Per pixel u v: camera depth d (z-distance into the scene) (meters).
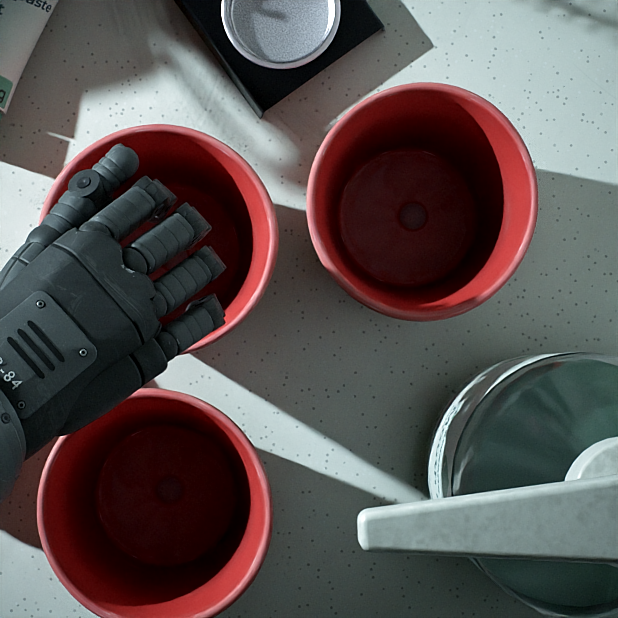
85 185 0.662
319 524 0.837
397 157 0.838
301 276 0.842
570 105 0.849
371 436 0.839
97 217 0.646
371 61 0.847
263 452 0.838
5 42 0.818
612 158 0.848
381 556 0.837
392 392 0.840
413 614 0.836
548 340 0.843
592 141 0.848
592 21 0.851
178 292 0.650
